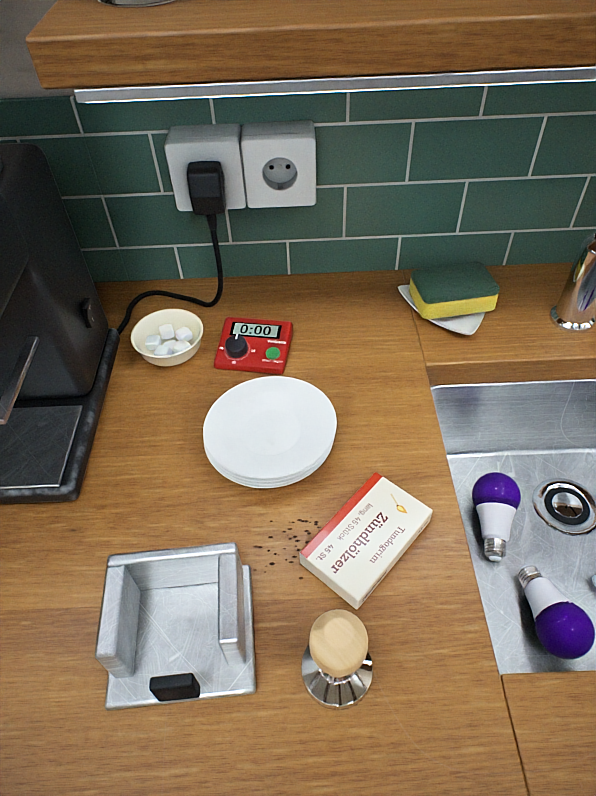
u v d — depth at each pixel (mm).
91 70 352
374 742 423
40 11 565
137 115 634
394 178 698
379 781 407
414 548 524
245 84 361
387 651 465
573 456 807
